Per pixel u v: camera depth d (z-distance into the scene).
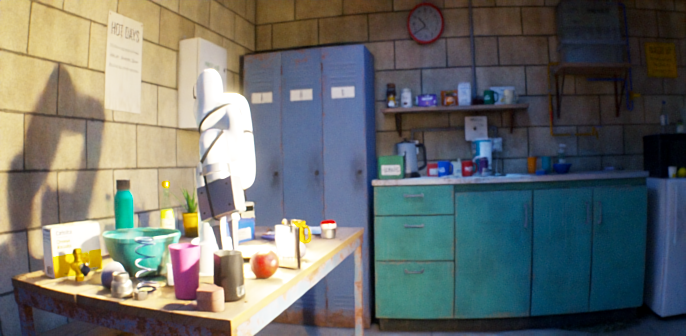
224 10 3.350
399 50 3.656
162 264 1.267
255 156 3.448
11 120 1.488
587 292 2.870
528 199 2.969
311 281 1.465
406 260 3.138
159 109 2.558
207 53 2.816
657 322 2.677
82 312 1.015
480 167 3.112
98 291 1.056
